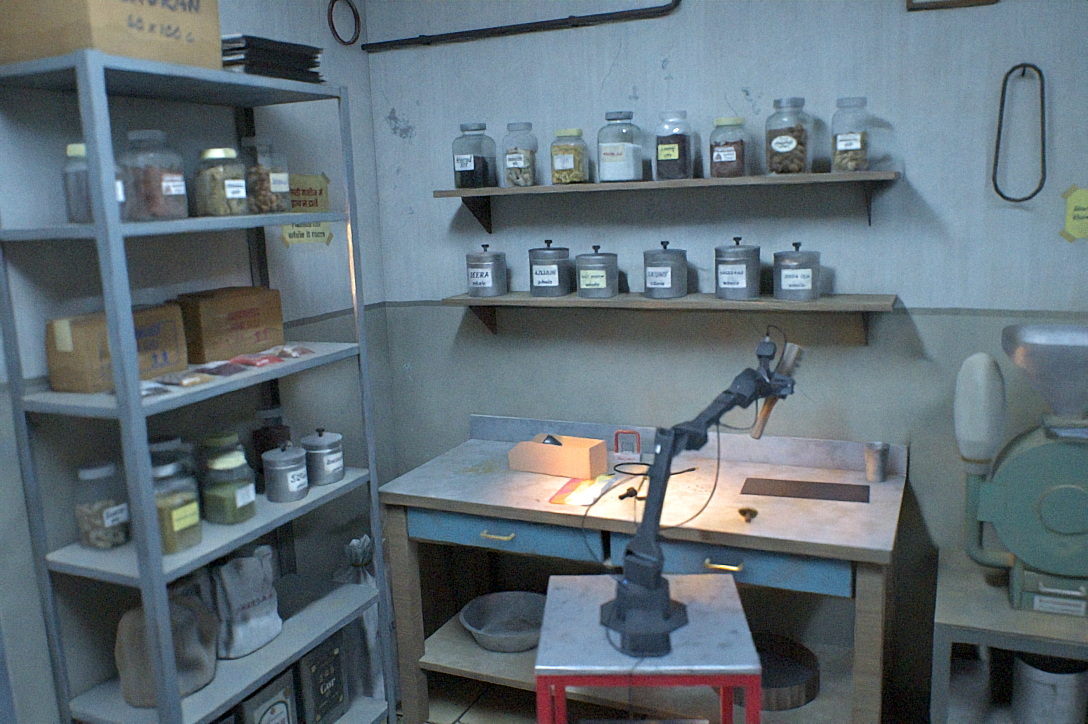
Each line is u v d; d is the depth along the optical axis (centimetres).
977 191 248.9
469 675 279.6
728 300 262.7
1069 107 236.4
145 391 198.2
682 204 283.8
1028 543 218.8
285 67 233.6
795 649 275.3
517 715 294.2
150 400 195.2
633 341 298.7
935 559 271.3
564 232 301.9
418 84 314.4
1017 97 240.9
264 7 272.1
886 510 240.6
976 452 224.8
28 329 206.5
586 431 309.4
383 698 297.2
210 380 215.2
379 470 336.9
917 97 250.9
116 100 225.7
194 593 239.4
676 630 203.9
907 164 255.0
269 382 279.2
